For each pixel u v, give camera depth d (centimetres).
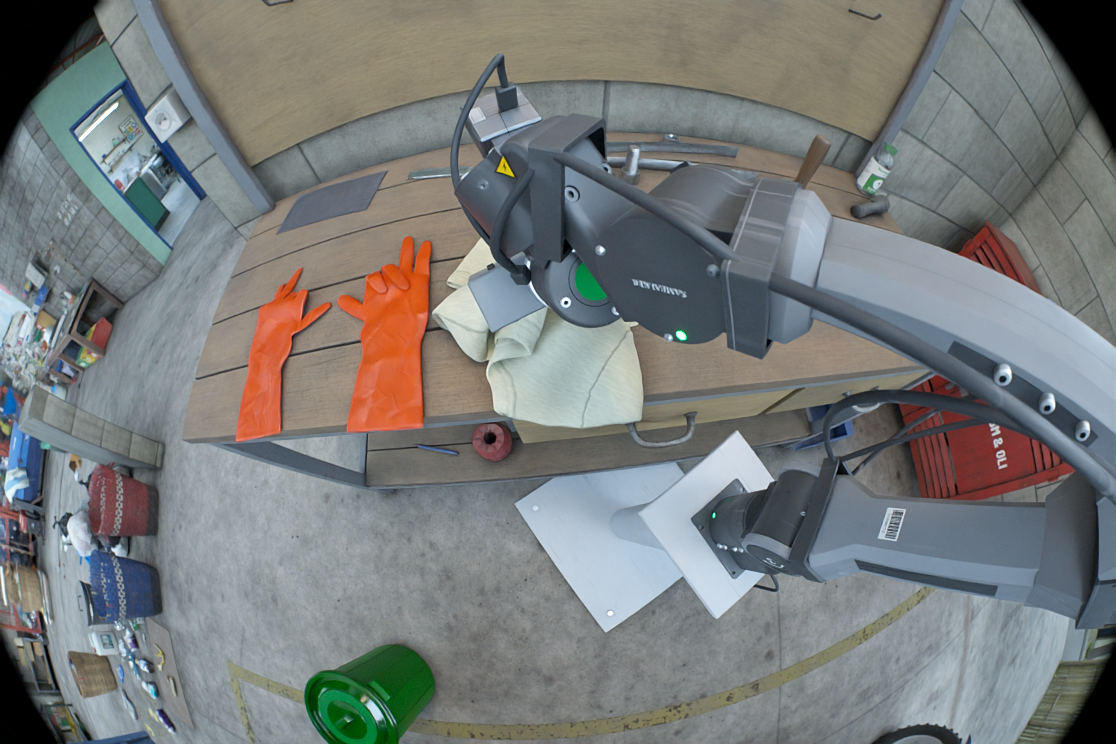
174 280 165.2
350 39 27.4
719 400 44.8
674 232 9.1
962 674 56.1
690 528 35.7
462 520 106.6
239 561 96.7
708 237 8.1
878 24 17.2
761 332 9.2
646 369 36.7
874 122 39.4
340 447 115.2
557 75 42.0
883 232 7.1
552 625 94.4
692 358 37.1
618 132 55.0
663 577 98.0
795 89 39.0
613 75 42.2
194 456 112.5
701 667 86.8
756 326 9.2
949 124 29.2
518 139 11.3
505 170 12.8
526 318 32.5
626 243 10.8
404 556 101.9
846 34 23.1
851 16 18.9
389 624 93.1
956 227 61.4
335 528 104.5
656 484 108.7
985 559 7.0
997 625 59.6
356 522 105.6
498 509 107.9
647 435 95.4
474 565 101.4
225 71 20.6
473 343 33.8
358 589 97.0
